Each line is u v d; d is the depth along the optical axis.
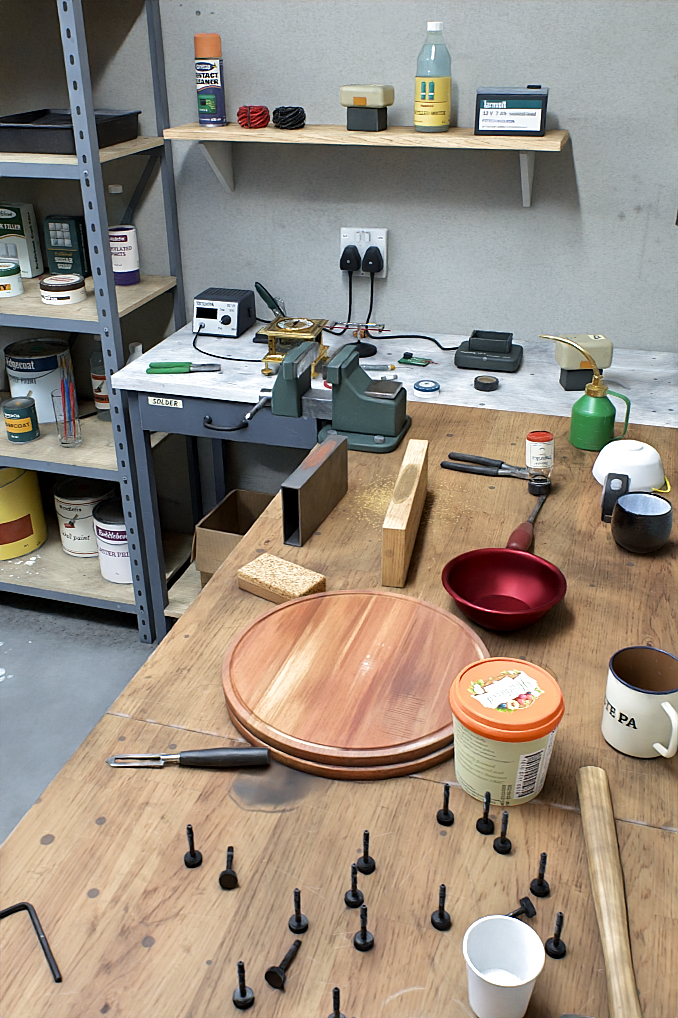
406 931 0.838
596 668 1.165
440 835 0.934
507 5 2.098
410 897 0.870
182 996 0.785
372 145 2.319
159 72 2.347
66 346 2.735
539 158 2.222
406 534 1.302
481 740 0.928
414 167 2.314
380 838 0.931
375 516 1.514
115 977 0.801
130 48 2.384
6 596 2.962
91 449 2.576
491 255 2.356
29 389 2.685
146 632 2.718
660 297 2.284
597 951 0.819
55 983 0.797
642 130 2.132
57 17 2.403
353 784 0.996
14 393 2.718
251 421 2.168
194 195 2.511
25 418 2.587
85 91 2.052
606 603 1.290
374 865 0.896
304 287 2.539
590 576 1.350
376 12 2.182
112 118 2.262
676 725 0.964
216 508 2.612
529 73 2.147
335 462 1.511
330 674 1.111
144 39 2.364
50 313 2.327
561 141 2.007
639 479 1.569
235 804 0.973
